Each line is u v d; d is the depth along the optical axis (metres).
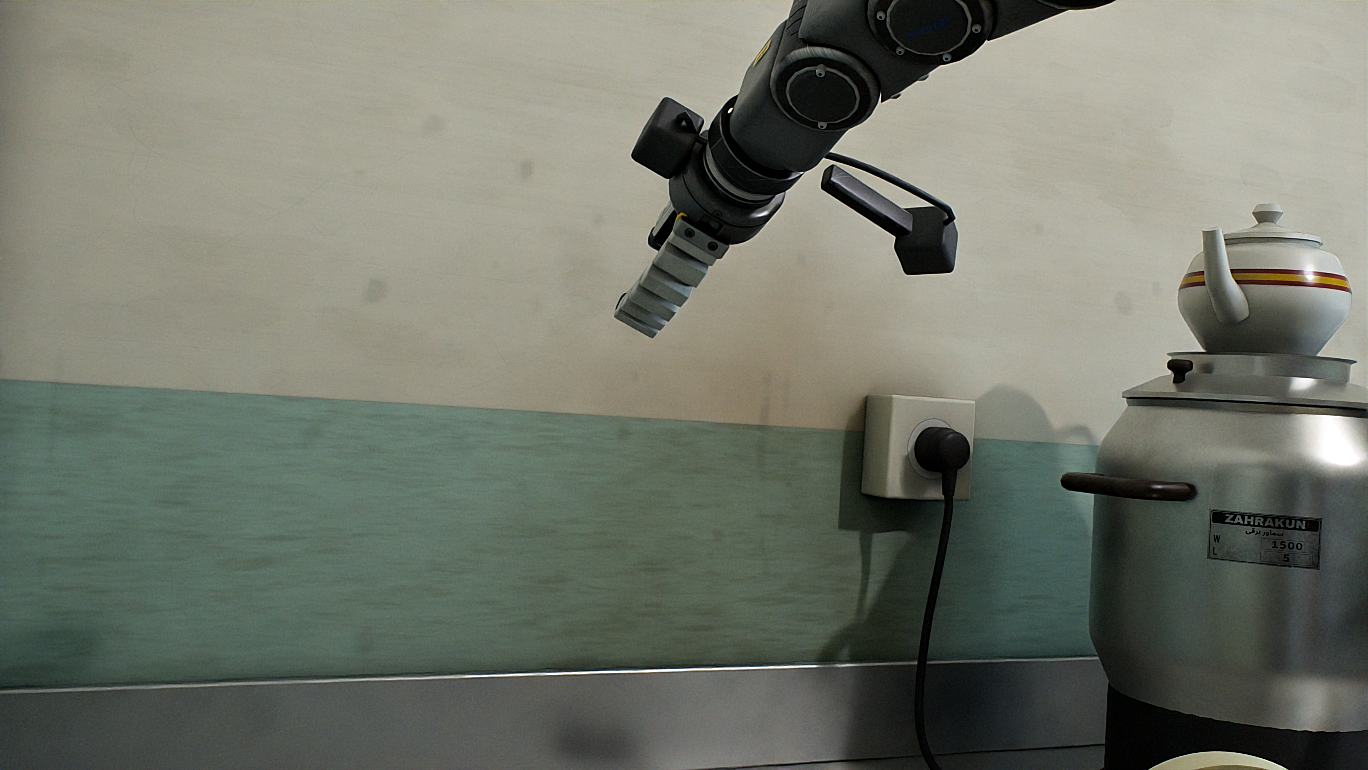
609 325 0.989
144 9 0.849
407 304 0.923
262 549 0.882
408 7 0.922
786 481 1.055
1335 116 1.324
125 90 0.845
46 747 0.818
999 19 0.457
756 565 1.044
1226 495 0.903
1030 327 1.161
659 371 1.007
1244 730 0.908
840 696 1.065
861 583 1.086
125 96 0.845
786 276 1.055
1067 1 0.441
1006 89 1.148
